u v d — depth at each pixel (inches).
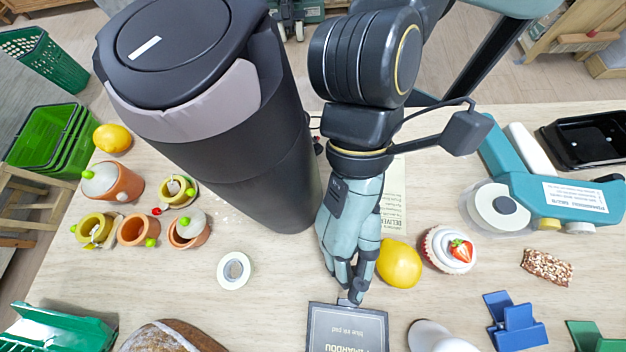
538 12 16.64
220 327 13.25
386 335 11.80
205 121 3.63
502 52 28.58
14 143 52.15
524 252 13.21
